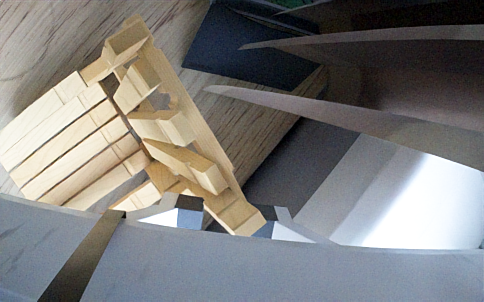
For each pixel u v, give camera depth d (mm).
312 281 64
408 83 130
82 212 78
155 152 153
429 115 120
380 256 77
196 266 64
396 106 137
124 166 194
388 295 61
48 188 182
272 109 268
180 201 120
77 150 184
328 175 204
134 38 81
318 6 149
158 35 230
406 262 75
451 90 110
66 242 63
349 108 76
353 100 164
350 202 176
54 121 176
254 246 75
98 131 185
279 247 76
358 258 75
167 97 242
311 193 225
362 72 157
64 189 186
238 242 76
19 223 65
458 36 56
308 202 202
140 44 91
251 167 273
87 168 188
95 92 180
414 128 53
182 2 229
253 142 269
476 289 63
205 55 226
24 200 77
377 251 80
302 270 68
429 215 139
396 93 138
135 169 196
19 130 145
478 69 91
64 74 215
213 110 254
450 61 95
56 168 182
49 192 183
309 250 77
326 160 236
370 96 154
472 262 76
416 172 131
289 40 125
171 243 71
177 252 68
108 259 61
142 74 100
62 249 60
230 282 61
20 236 60
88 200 191
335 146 238
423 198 135
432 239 144
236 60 231
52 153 179
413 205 134
